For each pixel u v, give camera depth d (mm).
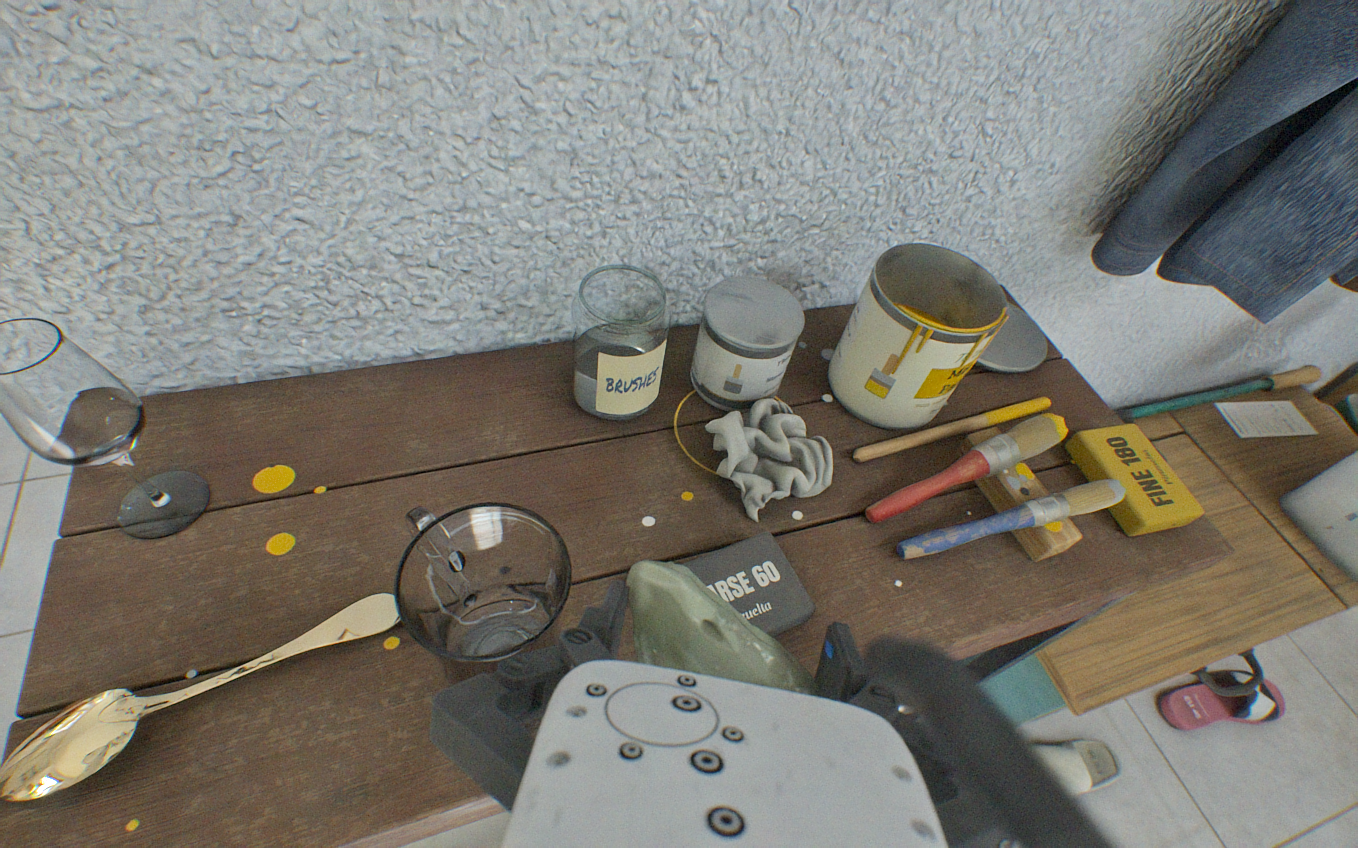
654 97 447
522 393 545
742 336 497
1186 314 968
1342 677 1440
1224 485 1061
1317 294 1064
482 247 497
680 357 595
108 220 399
